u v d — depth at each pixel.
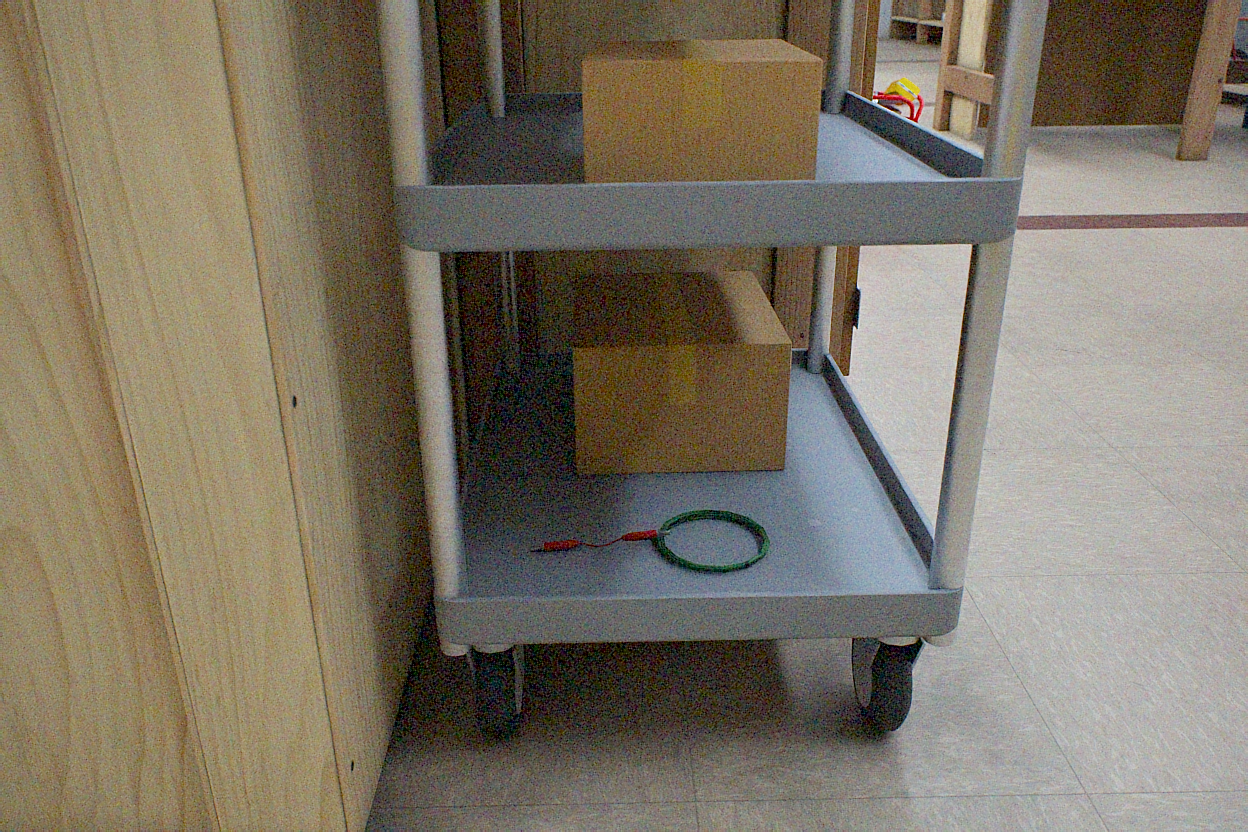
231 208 0.533
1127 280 2.058
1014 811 0.765
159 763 0.697
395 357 0.870
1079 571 1.068
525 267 1.216
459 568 0.727
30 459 0.603
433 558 0.724
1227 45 3.173
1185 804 0.770
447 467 0.692
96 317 0.558
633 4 1.109
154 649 0.659
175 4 0.493
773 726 0.854
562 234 0.623
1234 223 2.504
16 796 0.707
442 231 0.621
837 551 0.826
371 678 0.767
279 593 0.629
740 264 1.229
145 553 0.630
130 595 0.642
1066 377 1.575
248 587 0.627
